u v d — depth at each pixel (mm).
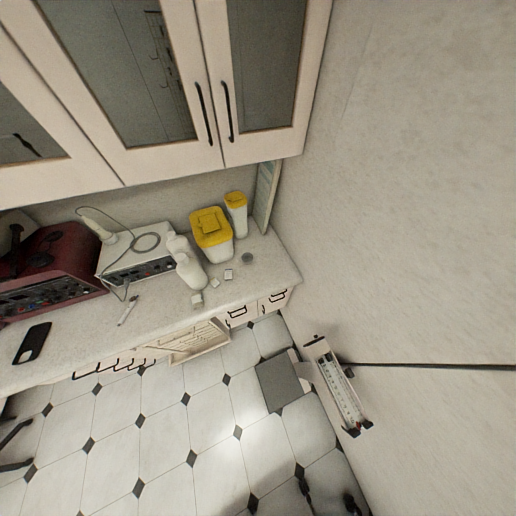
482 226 219
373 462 732
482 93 188
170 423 1165
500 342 237
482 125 195
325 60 357
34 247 620
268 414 1197
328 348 663
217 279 827
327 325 742
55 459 1064
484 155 200
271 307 1196
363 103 311
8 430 1137
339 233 483
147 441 1114
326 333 778
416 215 286
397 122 271
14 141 374
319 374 651
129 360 919
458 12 187
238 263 884
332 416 1085
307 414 1199
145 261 720
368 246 401
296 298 1033
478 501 339
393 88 262
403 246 323
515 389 237
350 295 523
